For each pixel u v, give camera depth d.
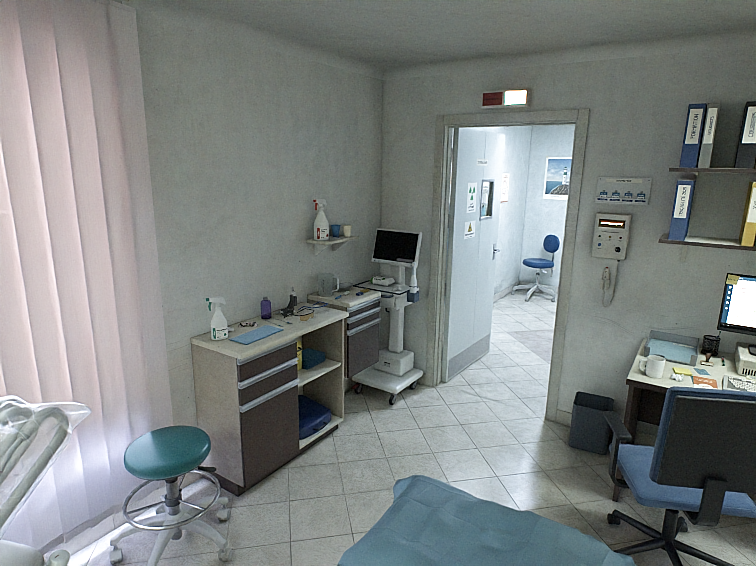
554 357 3.426
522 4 2.180
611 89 2.943
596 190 3.085
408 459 3.042
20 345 1.902
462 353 4.297
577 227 3.196
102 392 2.189
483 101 3.302
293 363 2.800
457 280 4.002
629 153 2.954
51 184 1.908
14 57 1.759
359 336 3.357
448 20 2.440
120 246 2.173
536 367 4.470
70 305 2.030
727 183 2.720
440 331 3.970
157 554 2.086
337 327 3.197
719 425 1.825
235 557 2.266
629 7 2.196
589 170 3.093
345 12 2.339
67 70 1.897
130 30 2.081
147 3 2.180
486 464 3.004
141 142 2.190
